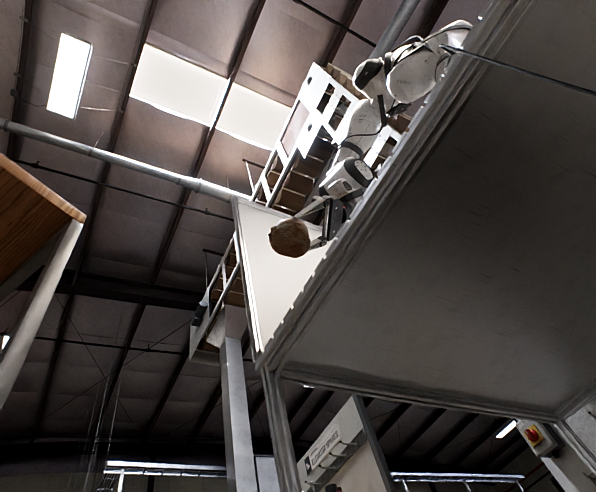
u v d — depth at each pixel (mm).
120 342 10317
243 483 4726
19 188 698
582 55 725
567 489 1614
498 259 979
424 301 1007
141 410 12036
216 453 13753
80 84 6088
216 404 12936
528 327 1170
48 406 10953
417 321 1045
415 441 16492
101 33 6440
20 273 763
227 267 7639
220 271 7659
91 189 7859
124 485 11723
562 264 1044
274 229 939
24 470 11015
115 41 6562
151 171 6901
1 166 673
